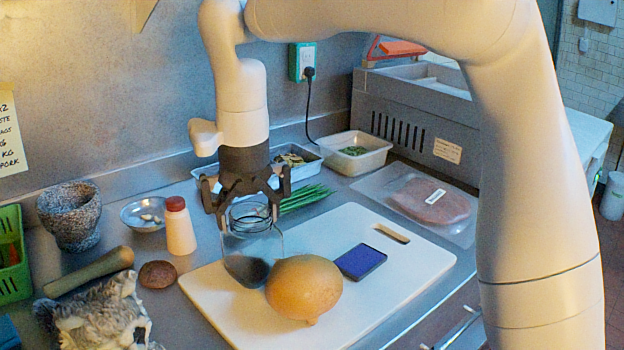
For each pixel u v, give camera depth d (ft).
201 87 3.287
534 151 0.800
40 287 2.046
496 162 0.874
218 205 2.053
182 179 3.395
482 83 0.973
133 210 2.836
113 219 2.806
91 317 1.170
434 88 3.405
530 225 0.721
